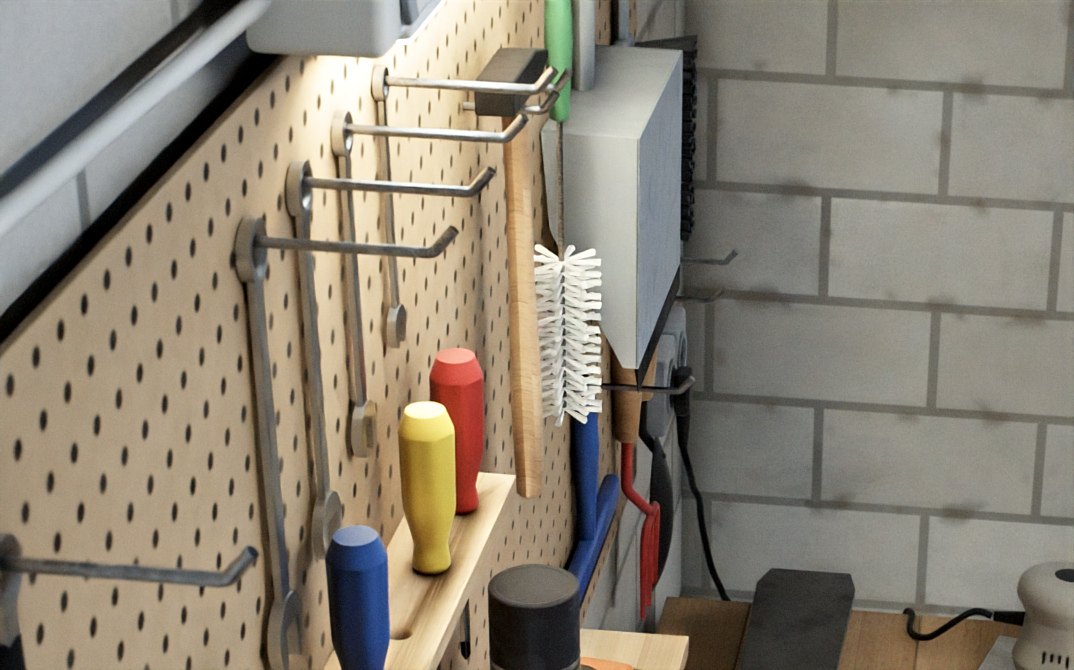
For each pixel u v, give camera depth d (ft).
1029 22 8.824
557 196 5.885
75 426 3.202
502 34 5.580
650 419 8.133
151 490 3.503
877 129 9.046
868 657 8.684
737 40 8.950
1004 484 9.615
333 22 3.738
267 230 3.954
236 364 3.845
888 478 9.649
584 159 6.103
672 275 6.830
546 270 5.967
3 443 2.977
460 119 5.230
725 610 8.941
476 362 4.869
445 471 4.672
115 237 3.298
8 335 3.147
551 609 5.270
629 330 6.290
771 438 9.621
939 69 8.928
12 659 2.967
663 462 7.846
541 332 5.987
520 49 5.309
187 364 3.617
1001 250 9.203
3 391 2.966
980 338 9.362
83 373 3.216
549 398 6.117
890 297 9.324
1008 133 9.007
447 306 5.233
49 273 3.265
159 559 3.557
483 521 4.969
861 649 8.731
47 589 3.147
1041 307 9.285
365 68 4.462
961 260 9.234
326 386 4.356
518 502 6.145
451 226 3.794
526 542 6.285
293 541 4.222
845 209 9.190
